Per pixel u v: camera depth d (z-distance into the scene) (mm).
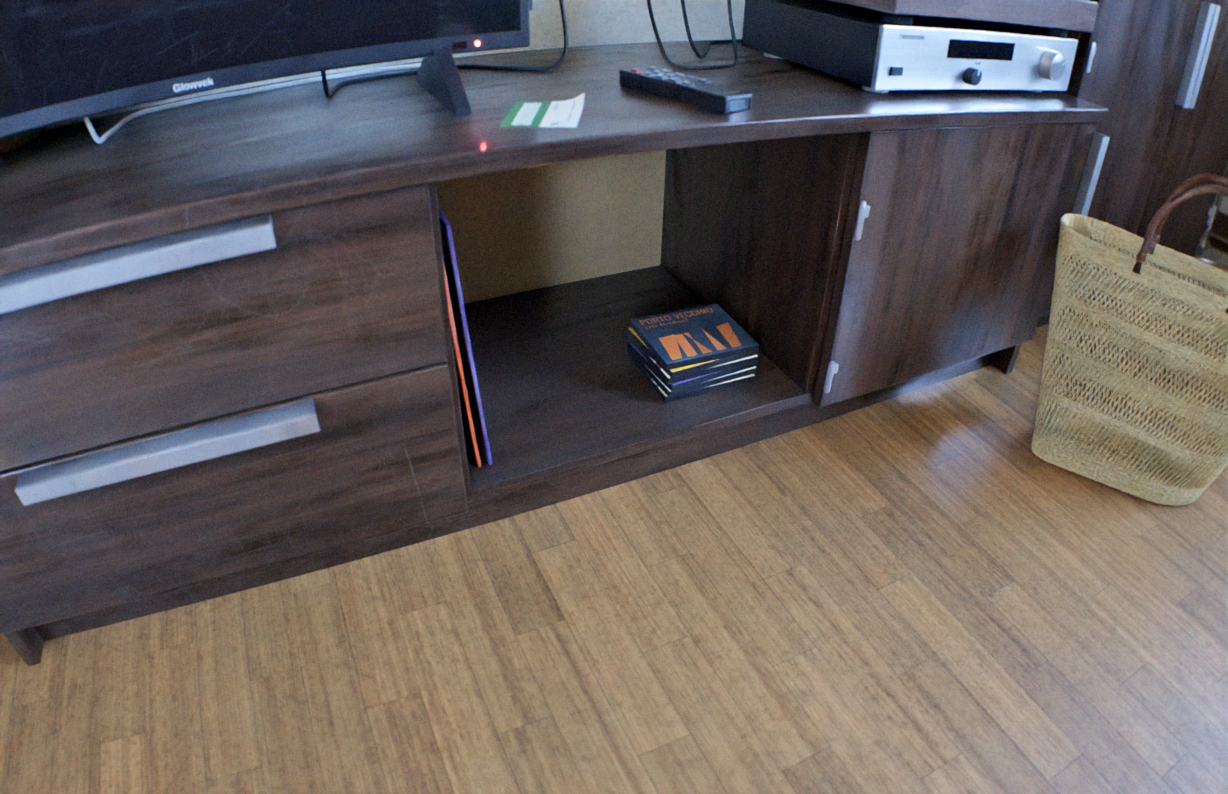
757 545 924
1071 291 946
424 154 615
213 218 552
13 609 653
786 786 658
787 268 998
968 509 971
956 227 946
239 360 635
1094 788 624
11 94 574
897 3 753
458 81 729
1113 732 674
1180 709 685
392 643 794
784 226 980
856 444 1089
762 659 783
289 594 843
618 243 1291
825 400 1021
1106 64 992
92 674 723
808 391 1026
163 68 633
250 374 647
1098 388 952
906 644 792
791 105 781
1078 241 920
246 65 669
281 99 825
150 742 664
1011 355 1227
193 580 738
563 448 925
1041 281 1110
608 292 1263
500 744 697
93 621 769
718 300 1191
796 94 829
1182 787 608
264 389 661
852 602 845
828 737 701
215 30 637
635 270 1333
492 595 855
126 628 781
